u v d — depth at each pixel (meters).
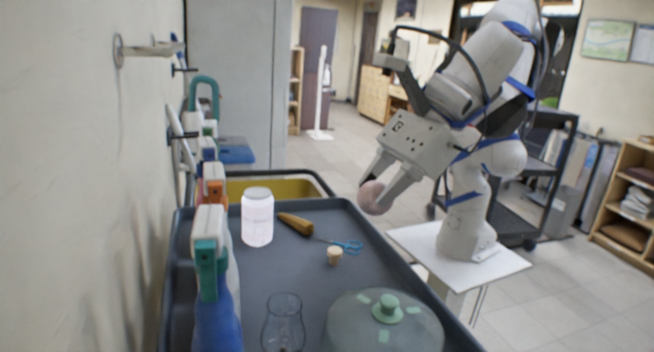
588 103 3.083
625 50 2.695
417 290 0.641
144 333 0.562
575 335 1.742
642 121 2.624
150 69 0.778
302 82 5.223
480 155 0.951
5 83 0.183
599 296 2.072
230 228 0.816
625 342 1.686
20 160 0.203
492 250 1.112
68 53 0.286
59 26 0.263
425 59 5.512
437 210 3.108
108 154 0.419
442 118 0.531
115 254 0.428
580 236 2.850
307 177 3.585
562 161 2.232
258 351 0.498
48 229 0.241
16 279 0.188
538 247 2.623
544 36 0.688
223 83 2.319
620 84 2.778
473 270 1.014
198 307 0.341
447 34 4.975
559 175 2.271
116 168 0.457
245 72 2.339
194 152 1.268
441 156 0.508
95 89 0.369
